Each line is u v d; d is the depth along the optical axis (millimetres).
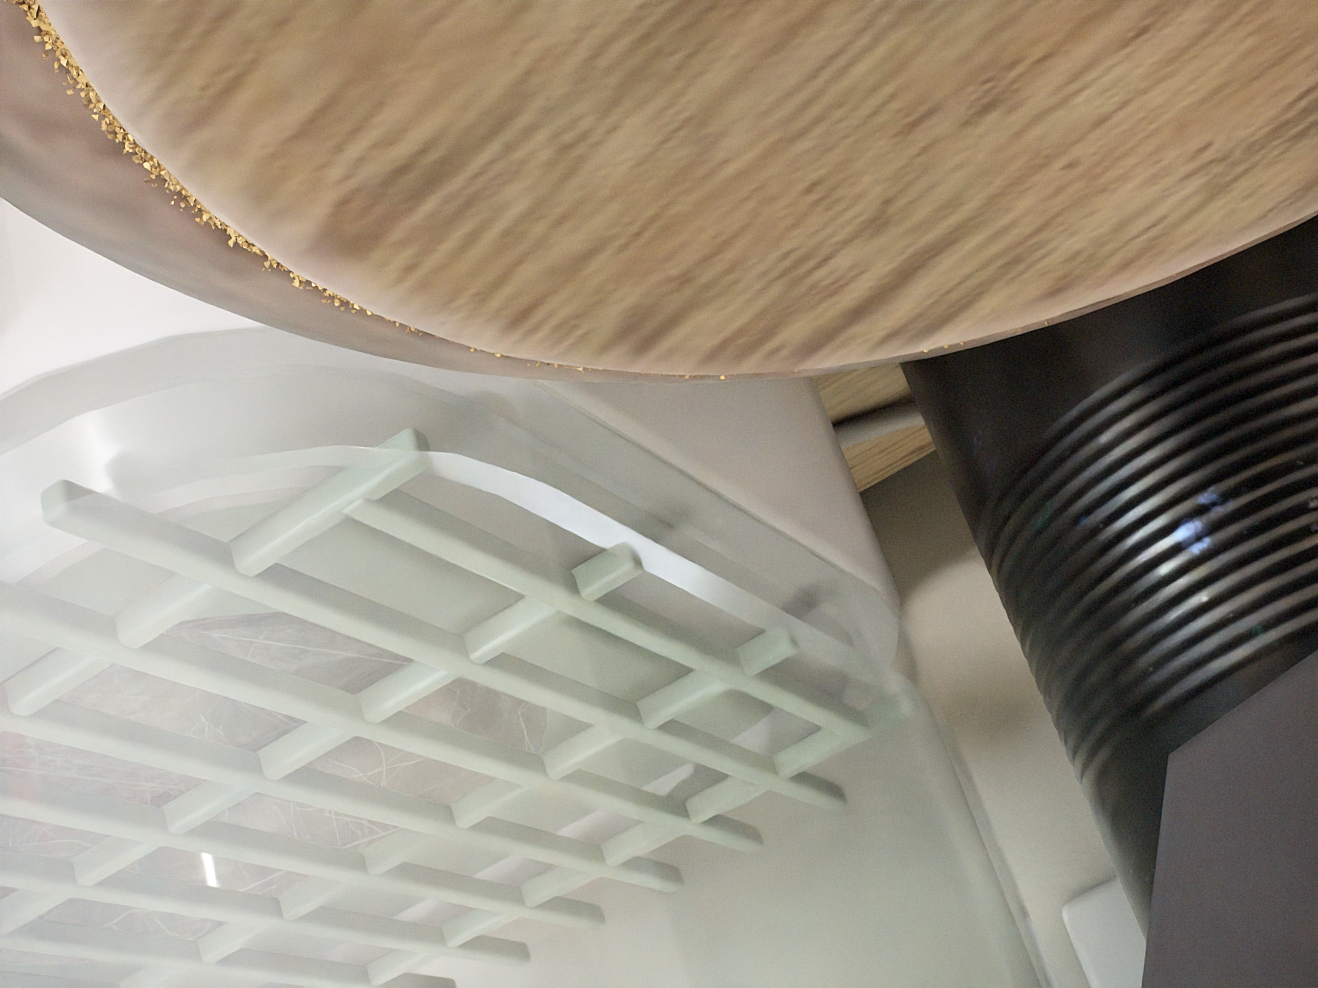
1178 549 306
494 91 135
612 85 138
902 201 162
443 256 150
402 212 144
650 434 289
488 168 142
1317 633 290
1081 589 321
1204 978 73
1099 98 158
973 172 162
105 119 130
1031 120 158
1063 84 154
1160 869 78
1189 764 80
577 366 171
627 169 147
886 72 146
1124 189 171
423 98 133
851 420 454
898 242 167
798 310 172
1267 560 297
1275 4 154
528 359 171
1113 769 317
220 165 133
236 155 133
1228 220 181
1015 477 335
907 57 145
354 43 127
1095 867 447
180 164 132
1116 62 154
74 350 230
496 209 147
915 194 162
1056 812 455
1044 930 449
